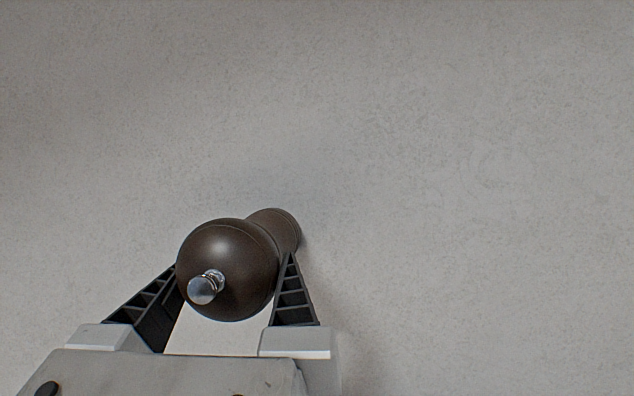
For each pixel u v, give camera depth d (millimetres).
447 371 240
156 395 71
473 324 236
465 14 227
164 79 249
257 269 124
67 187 260
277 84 241
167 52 248
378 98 236
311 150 241
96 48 253
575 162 225
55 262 265
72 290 264
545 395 234
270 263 128
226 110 246
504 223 231
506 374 236
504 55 226
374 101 236
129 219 256
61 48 256
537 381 234
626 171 222
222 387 72
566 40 221
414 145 235
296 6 238
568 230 227
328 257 244
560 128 225
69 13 254
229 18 242
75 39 254
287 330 96
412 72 233
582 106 223
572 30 221
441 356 240
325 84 238
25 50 259
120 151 255
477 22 227
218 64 245
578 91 222
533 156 227
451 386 240
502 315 234
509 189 230
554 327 231
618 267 225
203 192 250
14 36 260
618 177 222
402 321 241
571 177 226
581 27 220
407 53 232
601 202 224
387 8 232
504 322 234
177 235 253
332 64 237
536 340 233
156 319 121
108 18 251
